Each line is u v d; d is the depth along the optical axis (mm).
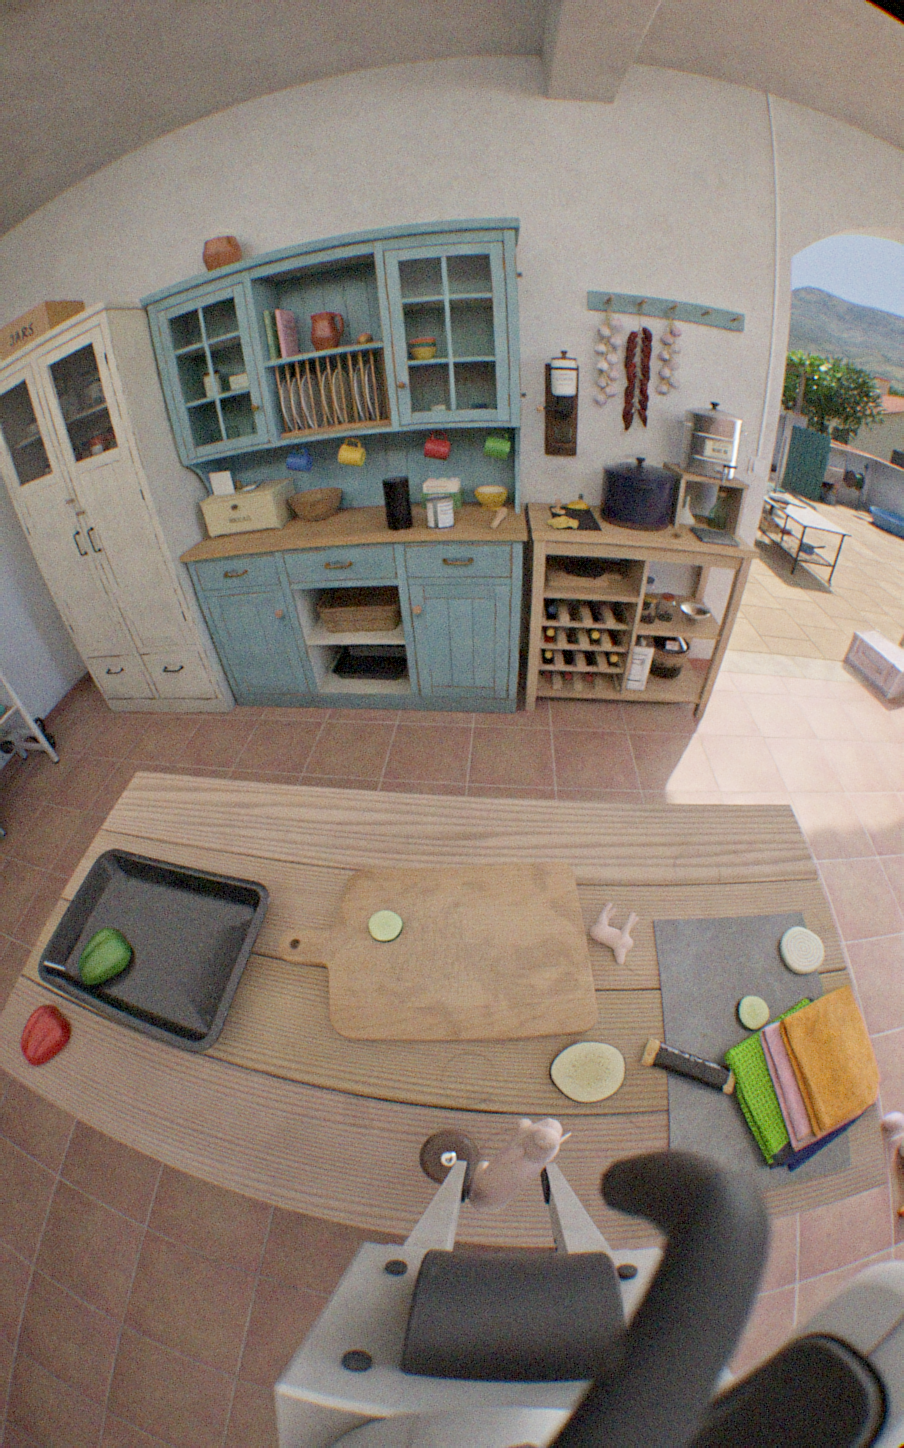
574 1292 51
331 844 709
